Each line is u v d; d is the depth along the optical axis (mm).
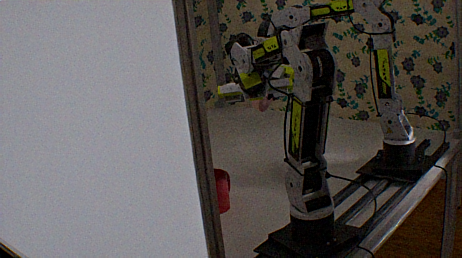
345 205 1318
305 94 971
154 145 733
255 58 1123
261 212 1342
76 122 856
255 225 1280
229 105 2345
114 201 849
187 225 738
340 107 1980
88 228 941
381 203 1299
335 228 1133
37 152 992
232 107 2309
